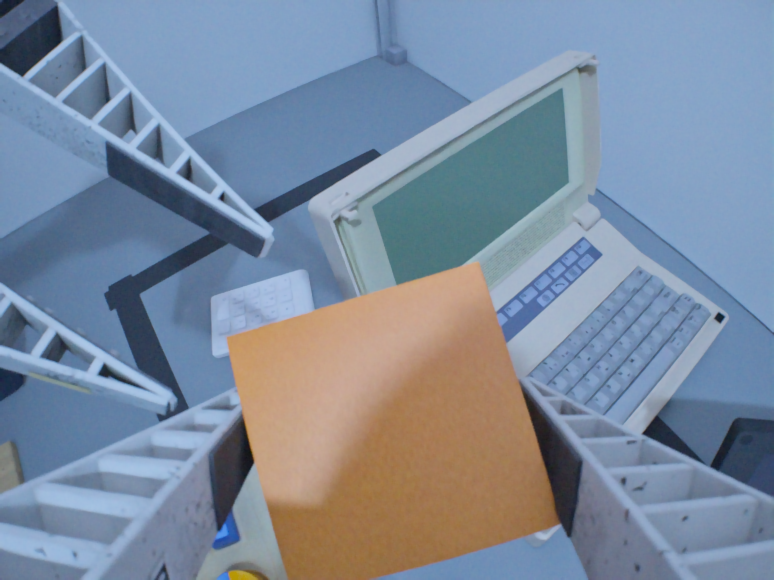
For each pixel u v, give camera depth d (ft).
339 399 0.425
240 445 0.421
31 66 0.562
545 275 1.791
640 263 1.833
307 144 2.608
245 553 1.418
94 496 0.274
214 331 1.937
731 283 1.842
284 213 2.318
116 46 2.198
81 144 0.540
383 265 1.384
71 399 1.828
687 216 1.889
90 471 0.319
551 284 1.777
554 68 1.482
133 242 2.300
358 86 2.902
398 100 2.782
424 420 0.416
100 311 2.073
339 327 0.438
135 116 0.573
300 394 0.429
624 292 1.752
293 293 1.972
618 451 0.371
